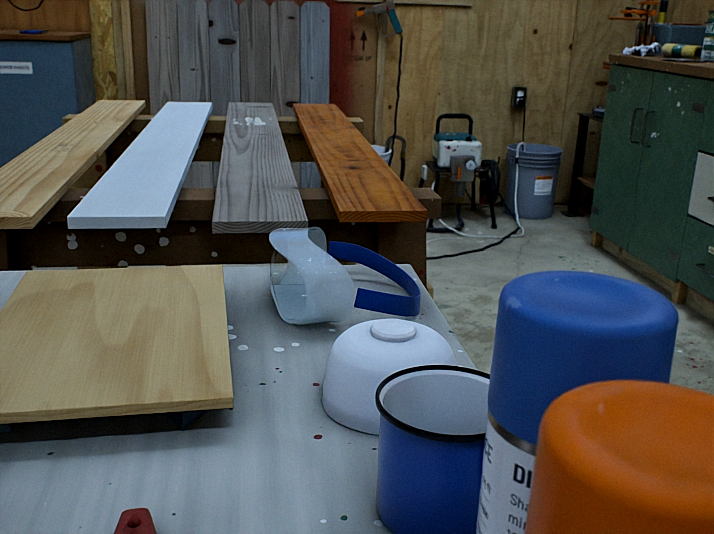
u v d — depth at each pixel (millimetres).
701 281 2769
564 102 4275
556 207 4409
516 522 287
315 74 3948
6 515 461
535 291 285
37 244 1310
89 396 540
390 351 569
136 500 479
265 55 3890
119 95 3921
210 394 548
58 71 3424
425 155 4259
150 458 523
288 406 597
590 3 4115
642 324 257
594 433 188
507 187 4182
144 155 1558
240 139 1779
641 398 208
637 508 165
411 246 1372
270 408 593
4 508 467
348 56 4016
